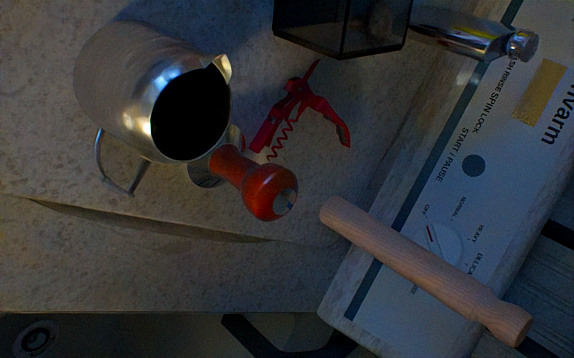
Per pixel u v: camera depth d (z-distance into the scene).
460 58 0.638
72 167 0.365
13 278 0.377
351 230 0.556
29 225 0.369
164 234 0.456
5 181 0.338
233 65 0.422
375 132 0.596
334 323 0.670
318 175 0.558
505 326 0.447
